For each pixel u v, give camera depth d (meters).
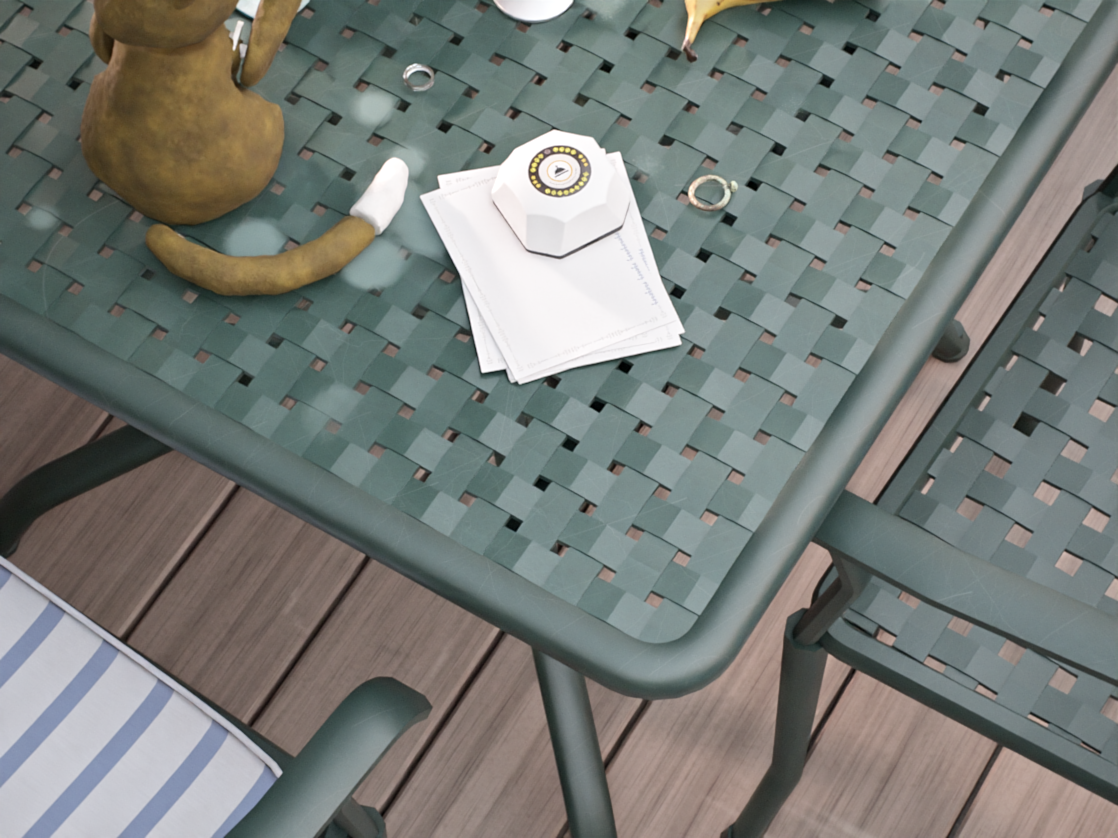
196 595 2.504
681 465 1.738
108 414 2.609
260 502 2.554
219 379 1.771
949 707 1.983
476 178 1.844
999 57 1.904
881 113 1.880
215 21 1.685
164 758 1.909
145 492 2.560
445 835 2.383
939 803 2.398
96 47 1.774
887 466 2.572
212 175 1.779
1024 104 1.882
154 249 1.799
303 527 2.540
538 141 1.816
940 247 1.823
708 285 1.807
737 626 1.678
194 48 1.731
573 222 1.792
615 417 1.756
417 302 1.801
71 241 1.826
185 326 1.791
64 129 1.875
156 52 1.727
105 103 1.772
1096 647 1.735
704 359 1.778
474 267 1.806
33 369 1.795
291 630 2.486
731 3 1.902
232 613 2.495
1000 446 2.093
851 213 1.837
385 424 1.752
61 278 1.812
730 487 1.729
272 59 1.777
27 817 1.885
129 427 2.439
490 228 1.823
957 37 1.913
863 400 1.760
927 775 2.411
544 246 1.803
